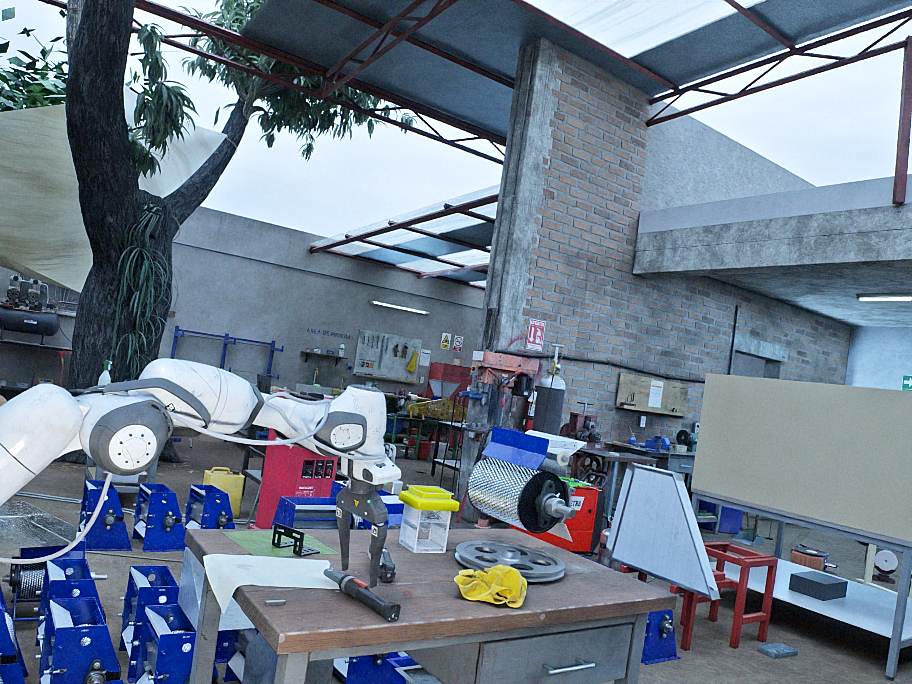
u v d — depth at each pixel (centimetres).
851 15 559.8
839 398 412.2
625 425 754.4
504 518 191.1
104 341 647.4
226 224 1074.7
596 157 712.8
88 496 397.5
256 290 1106.6
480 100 829.7
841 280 734.1
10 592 315.4
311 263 1157.2
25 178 685.0
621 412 750.3
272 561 159.5
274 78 751.8
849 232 555.5
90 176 576.4
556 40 671.1
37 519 312.0
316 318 1166.7
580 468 629.7
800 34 602.0
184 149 817.3
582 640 167.7
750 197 639.2
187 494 582.9
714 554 410.0
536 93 664.0
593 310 718.7
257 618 128.4
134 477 504.5
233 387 113.1
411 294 1268.7
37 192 700.9
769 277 777.6
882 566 626.7
